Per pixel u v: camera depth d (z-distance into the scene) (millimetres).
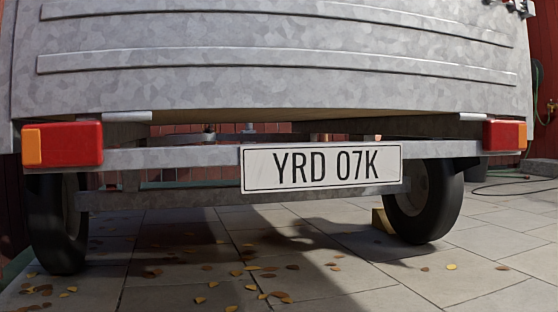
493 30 742
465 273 1100
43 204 930
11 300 873
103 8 542
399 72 680
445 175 1244
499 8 744
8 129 532
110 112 569
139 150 596
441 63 700
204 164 624
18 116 527
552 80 3378
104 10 543
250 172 637
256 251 1439
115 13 554
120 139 842
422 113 926
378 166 695
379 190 1399
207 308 957
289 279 1160
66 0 524
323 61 639
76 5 529
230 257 1377
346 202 2372
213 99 607
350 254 1380
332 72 652
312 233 1688
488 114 767
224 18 599
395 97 687
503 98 760
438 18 694
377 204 2277
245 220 1954
